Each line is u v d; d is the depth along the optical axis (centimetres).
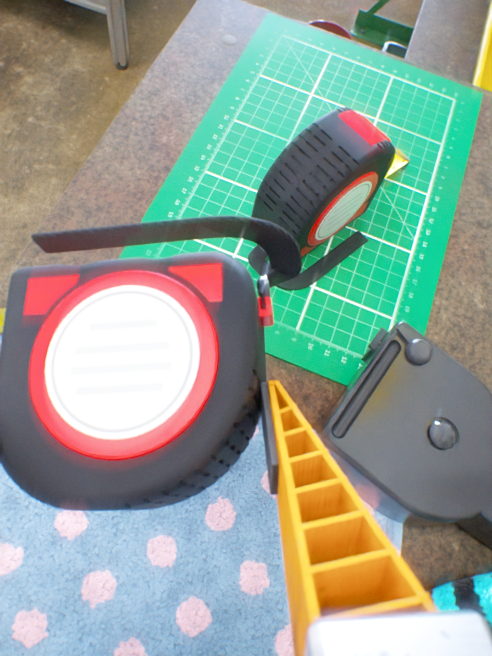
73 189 30.3
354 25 179.8
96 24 165.6
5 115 145.7
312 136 24.6
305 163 24.6
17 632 20.5
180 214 30.1
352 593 9.1
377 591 9.3
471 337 29.3
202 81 35.2
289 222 25.9
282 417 12.9
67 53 158.7
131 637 20.9
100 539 22.3
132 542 22.4
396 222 31.7
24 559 21.6
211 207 30.5
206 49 36.6
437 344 28.8
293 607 9.6
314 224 26.0
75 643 20.6
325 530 9.5
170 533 22.7
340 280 29.5
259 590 22.2
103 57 159.7
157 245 29.0
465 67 54.7
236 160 32.3
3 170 137.8
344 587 8.9
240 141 33.0
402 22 184.9
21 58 155.6
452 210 32.7
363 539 9.8
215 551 22.6
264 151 32.8
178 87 34.7
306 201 24.8
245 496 23.8
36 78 152.9
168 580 22.0
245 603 21.9
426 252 31.0
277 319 28.0
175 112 33.7
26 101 148.7
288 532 10.2
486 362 28.7
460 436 23.2
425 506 21.6
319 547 9.7
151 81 34.6
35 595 21.1
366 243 30.8
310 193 24.6
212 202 30.7
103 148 31.8
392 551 8.8
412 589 8.1
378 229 31.3
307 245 28.1
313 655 6.9
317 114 34.8
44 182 137.7
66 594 21.3
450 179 33.8
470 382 24.5
